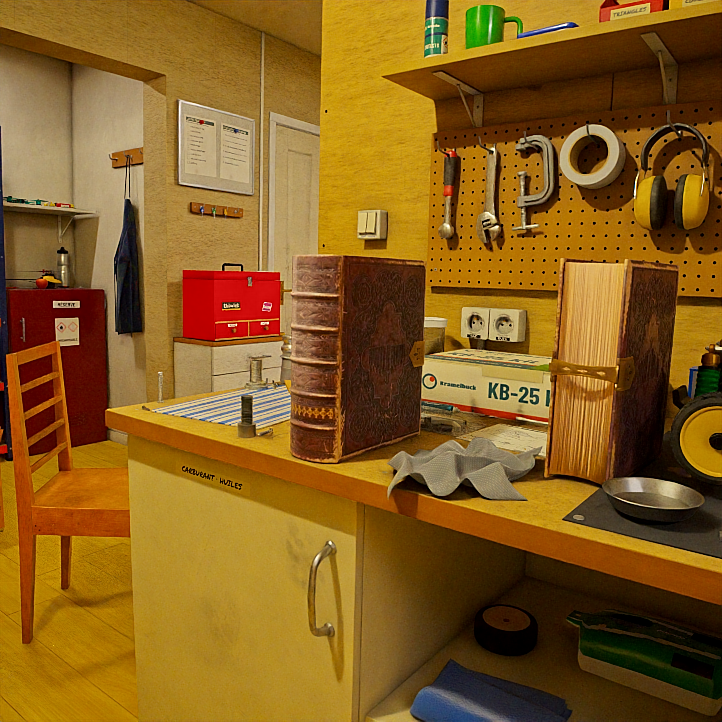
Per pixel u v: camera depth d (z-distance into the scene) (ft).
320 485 2.826
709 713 3.063
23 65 12.670
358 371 2.937
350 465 2.869
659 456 3.074
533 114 4.445
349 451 2.941
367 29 5.232
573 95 4.262
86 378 13.102
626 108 4.063
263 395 4.429
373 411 3.064
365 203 5.403
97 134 13.047
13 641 6.130
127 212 12.201
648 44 3.527
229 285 10.382
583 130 3.992
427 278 5.010
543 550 2.205
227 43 11.131
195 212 10.978
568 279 2.609
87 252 13.651
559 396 2.677
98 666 5.804
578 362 2.639
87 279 13.742
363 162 5.378
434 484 2.552
